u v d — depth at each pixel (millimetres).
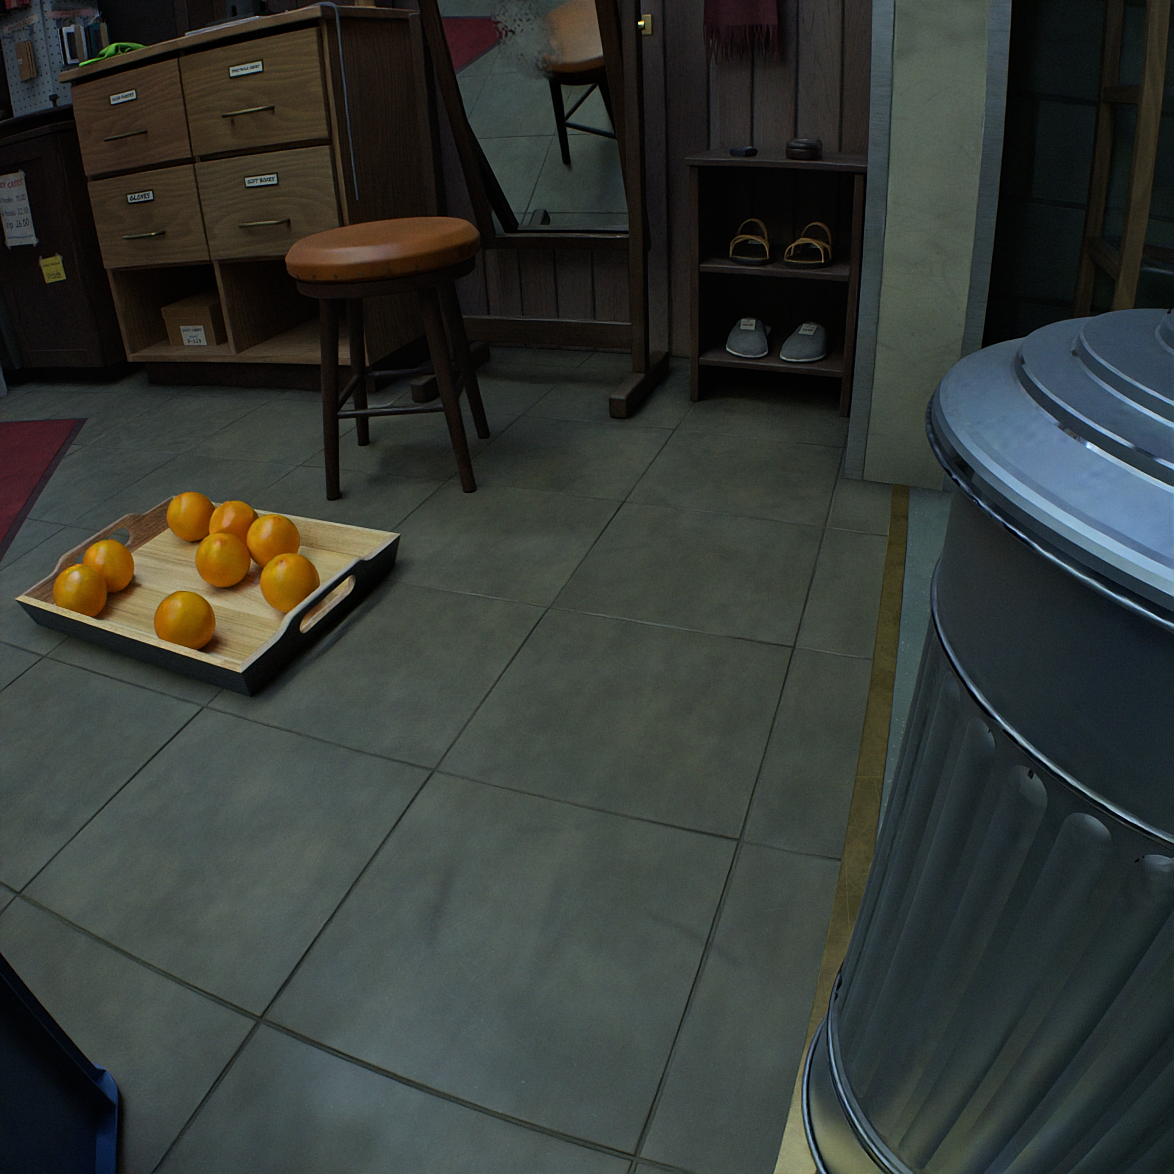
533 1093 605
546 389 1948
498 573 1266
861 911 503
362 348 1585
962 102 1106
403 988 689
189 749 957
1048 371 293
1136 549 218
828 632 1103
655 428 1716
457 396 1436
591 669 1062
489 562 1294
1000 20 1021
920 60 1095
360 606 1206
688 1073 613
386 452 1679
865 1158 468
